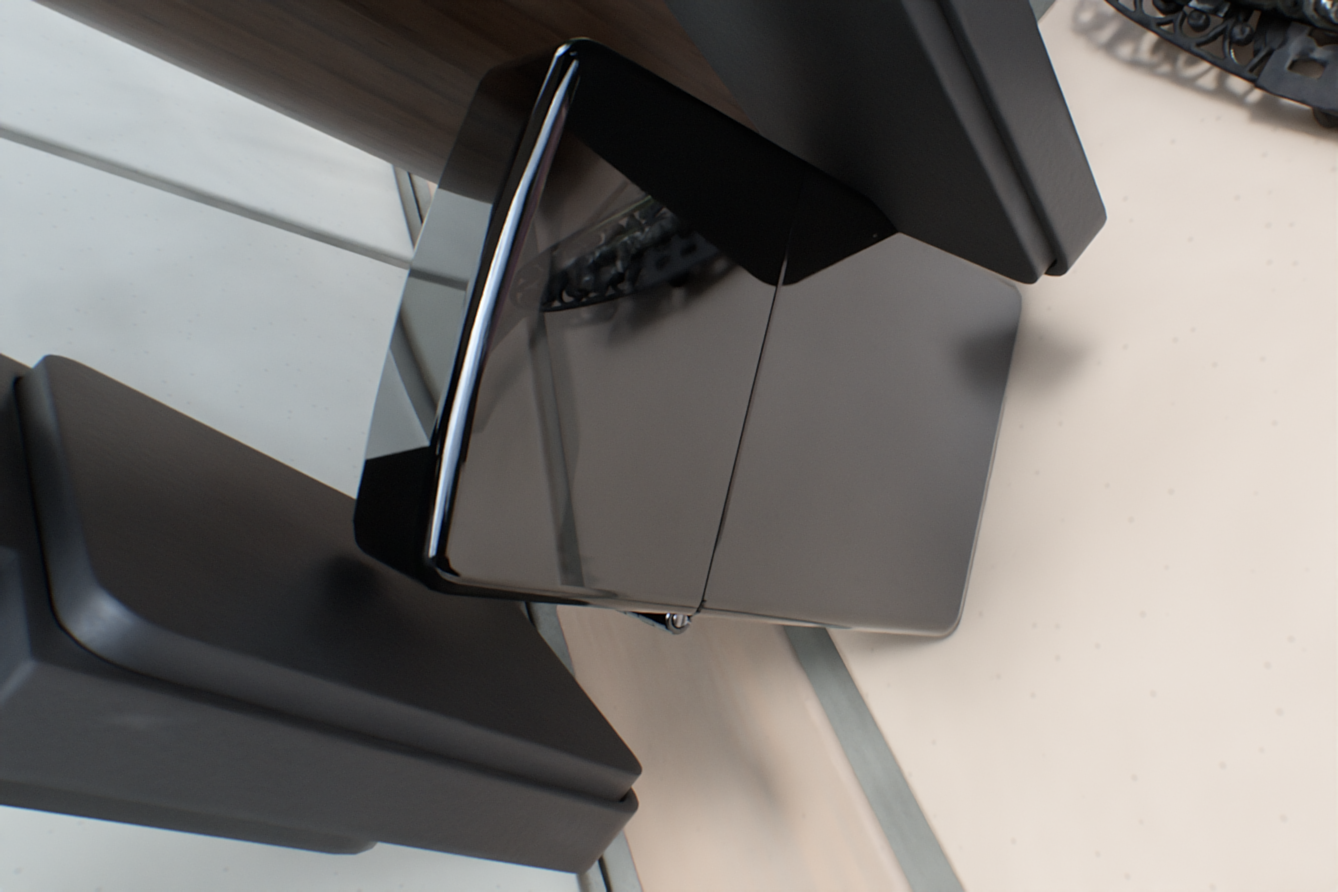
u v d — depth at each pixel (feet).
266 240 0.564
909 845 0.303
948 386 0.289
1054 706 0.277
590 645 0.438
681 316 0.216
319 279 0.569
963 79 0.183
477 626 0.220
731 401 0.228
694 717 0.380
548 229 0.191
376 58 0.284
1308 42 0.261
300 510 0.204
